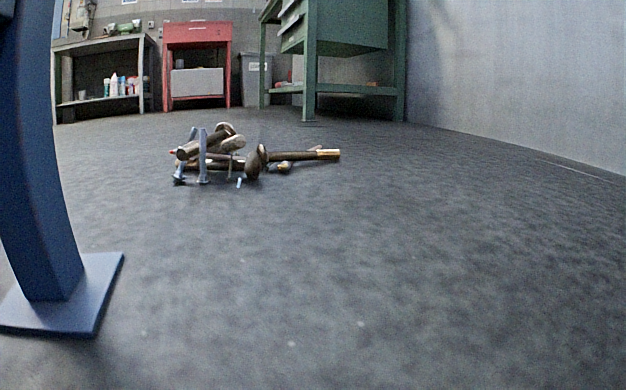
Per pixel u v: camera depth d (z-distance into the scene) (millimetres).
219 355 114
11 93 78
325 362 115
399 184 389
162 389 88
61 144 764
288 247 220
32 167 97
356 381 104
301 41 1276
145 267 175
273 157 438
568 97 665
